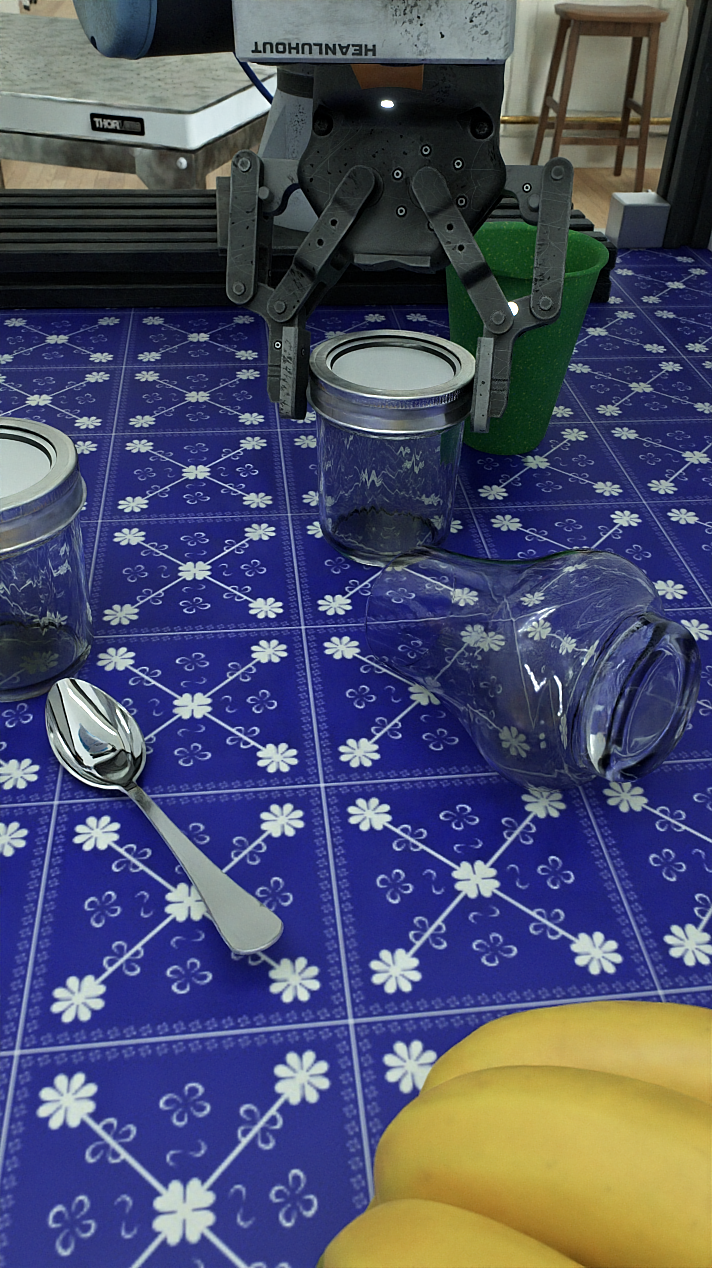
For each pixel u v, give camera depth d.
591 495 0.522
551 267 0.393
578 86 4.329
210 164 1.603
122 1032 0.280
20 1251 0.236
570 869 0.330
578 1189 0.174
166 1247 0.238
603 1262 0.173
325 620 0.431
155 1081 0.269
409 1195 0.196
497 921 0.313
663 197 0.850
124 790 0.340
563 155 4.481
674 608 0.446
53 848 0.330
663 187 0.846
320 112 0.399
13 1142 0.256
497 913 0.315
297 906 0.315
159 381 0.614
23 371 0.618
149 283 0.700
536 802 0.353
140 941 0.303
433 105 0.374
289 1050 0.277
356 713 0.386
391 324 0.699
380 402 0.404
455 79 0.369
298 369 0.425
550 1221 0.177
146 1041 0.278
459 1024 0.285
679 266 0.819
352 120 0.395
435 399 0.407
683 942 0.309
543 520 0.501
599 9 3.888
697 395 0.624
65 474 0.345
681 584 0.461
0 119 1.593
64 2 8.282
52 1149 0.255
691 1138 0.172
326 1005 0.289
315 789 0.354
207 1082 0.270
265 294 0.421
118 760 0.360
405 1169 0.196
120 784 0.348
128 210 0.752
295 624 0.428
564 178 0.386
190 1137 0.258
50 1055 0.274
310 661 0.409
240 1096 0.267
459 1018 0.287
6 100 1.572
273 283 0.708
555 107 4.046
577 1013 0.220
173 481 0.519
